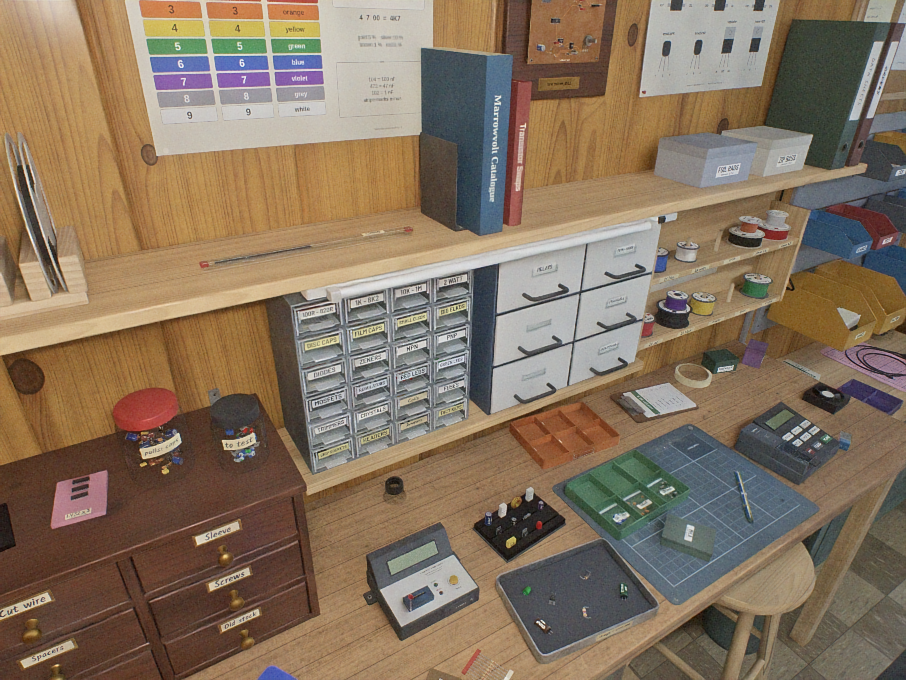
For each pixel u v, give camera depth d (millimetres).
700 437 1372
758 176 1241
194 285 713
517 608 969
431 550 1013
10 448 837
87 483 797
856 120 1271
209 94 774
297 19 791
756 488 1227
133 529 737
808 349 2068
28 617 687
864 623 1838
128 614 760
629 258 1117
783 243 1489
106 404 883
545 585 1009
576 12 984
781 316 1760
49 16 658
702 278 1546
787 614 1865
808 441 1300
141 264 768
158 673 831
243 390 994
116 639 767
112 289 700
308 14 795
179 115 765
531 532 1104
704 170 1129
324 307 836
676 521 1113
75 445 875
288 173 876
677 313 1405
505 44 955
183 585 786
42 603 689
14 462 840
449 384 1033
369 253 814
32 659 714
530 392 1135
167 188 799
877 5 1436
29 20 651
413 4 862
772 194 1549
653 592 1005
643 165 1265
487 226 878
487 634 933
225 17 746
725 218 1484
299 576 894
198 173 812
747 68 1298
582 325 1130
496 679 870
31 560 692
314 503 1175
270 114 824
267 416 946
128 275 737
